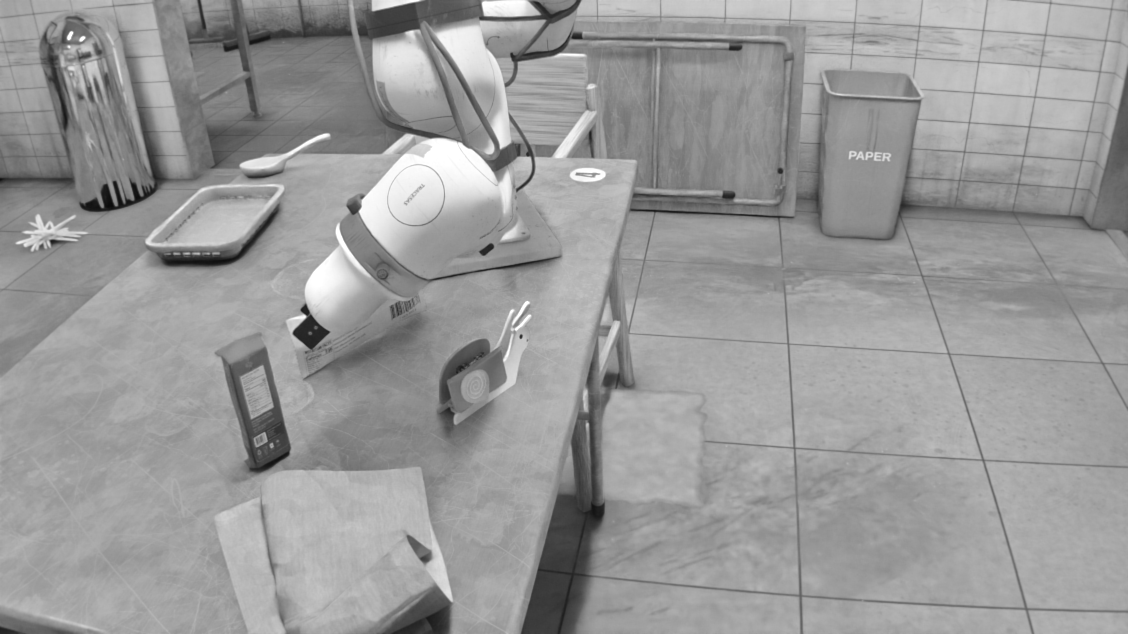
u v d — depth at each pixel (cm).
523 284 94.3
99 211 304.9
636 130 273.2
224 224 111.7
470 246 63.2
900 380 194.9
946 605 138.3
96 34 279.5
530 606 144.5
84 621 55.3
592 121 156.9
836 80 258.3
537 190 116.7
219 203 116.8
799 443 177.9
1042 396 186.0
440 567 58.9
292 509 61.2
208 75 469.5
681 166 273.7
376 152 341.0
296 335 62.8
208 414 76.1
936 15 245.6
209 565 60.1
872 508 160.0
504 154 65.9
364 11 521.7
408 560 52.0
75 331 89.8
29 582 58.4
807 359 204.3
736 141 268.0
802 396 191.8
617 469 174.0
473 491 66.3
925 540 151.7
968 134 261.7
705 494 166.4
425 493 64.1
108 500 66.3
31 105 324.7
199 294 95.8
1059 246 249.0
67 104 284.2
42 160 337.6
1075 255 243.6
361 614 50.5
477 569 59.3
